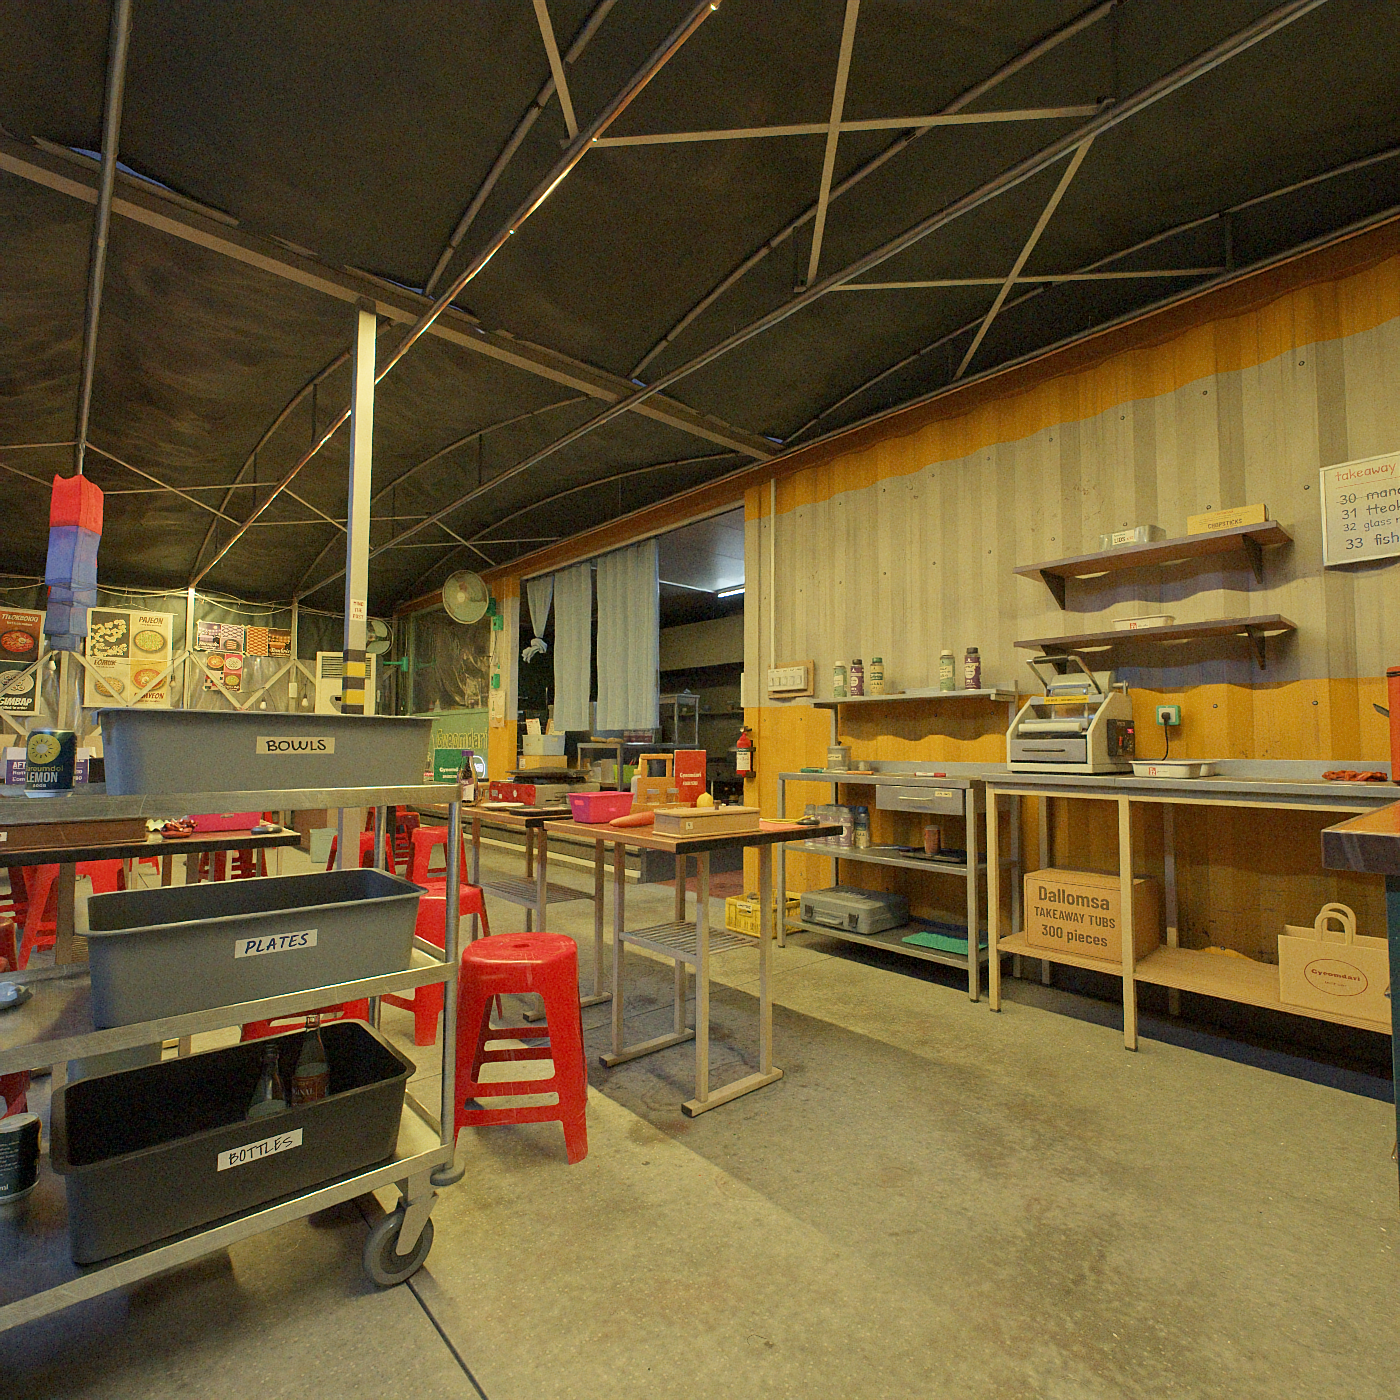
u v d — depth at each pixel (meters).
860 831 3.453
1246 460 2.622
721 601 7.907
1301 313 2.493
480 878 5.343
